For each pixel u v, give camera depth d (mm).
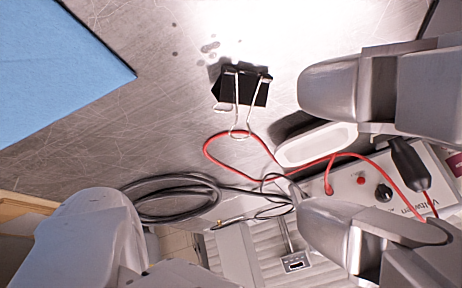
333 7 182
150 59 185
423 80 65
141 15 157
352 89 91
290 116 286
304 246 2590
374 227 96
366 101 90
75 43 159
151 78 199
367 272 107
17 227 1971
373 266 109
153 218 452
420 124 67
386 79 90
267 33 188
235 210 521
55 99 190
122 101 212
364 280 104
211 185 367
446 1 193
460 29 222
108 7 149
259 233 2779
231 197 460
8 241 2175
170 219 467
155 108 228
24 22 142
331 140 329
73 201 59
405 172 341
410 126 71
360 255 104
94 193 64
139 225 58
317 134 286
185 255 3087
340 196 404
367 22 199
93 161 274
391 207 374
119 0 147
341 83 93
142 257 55
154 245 2835
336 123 276
